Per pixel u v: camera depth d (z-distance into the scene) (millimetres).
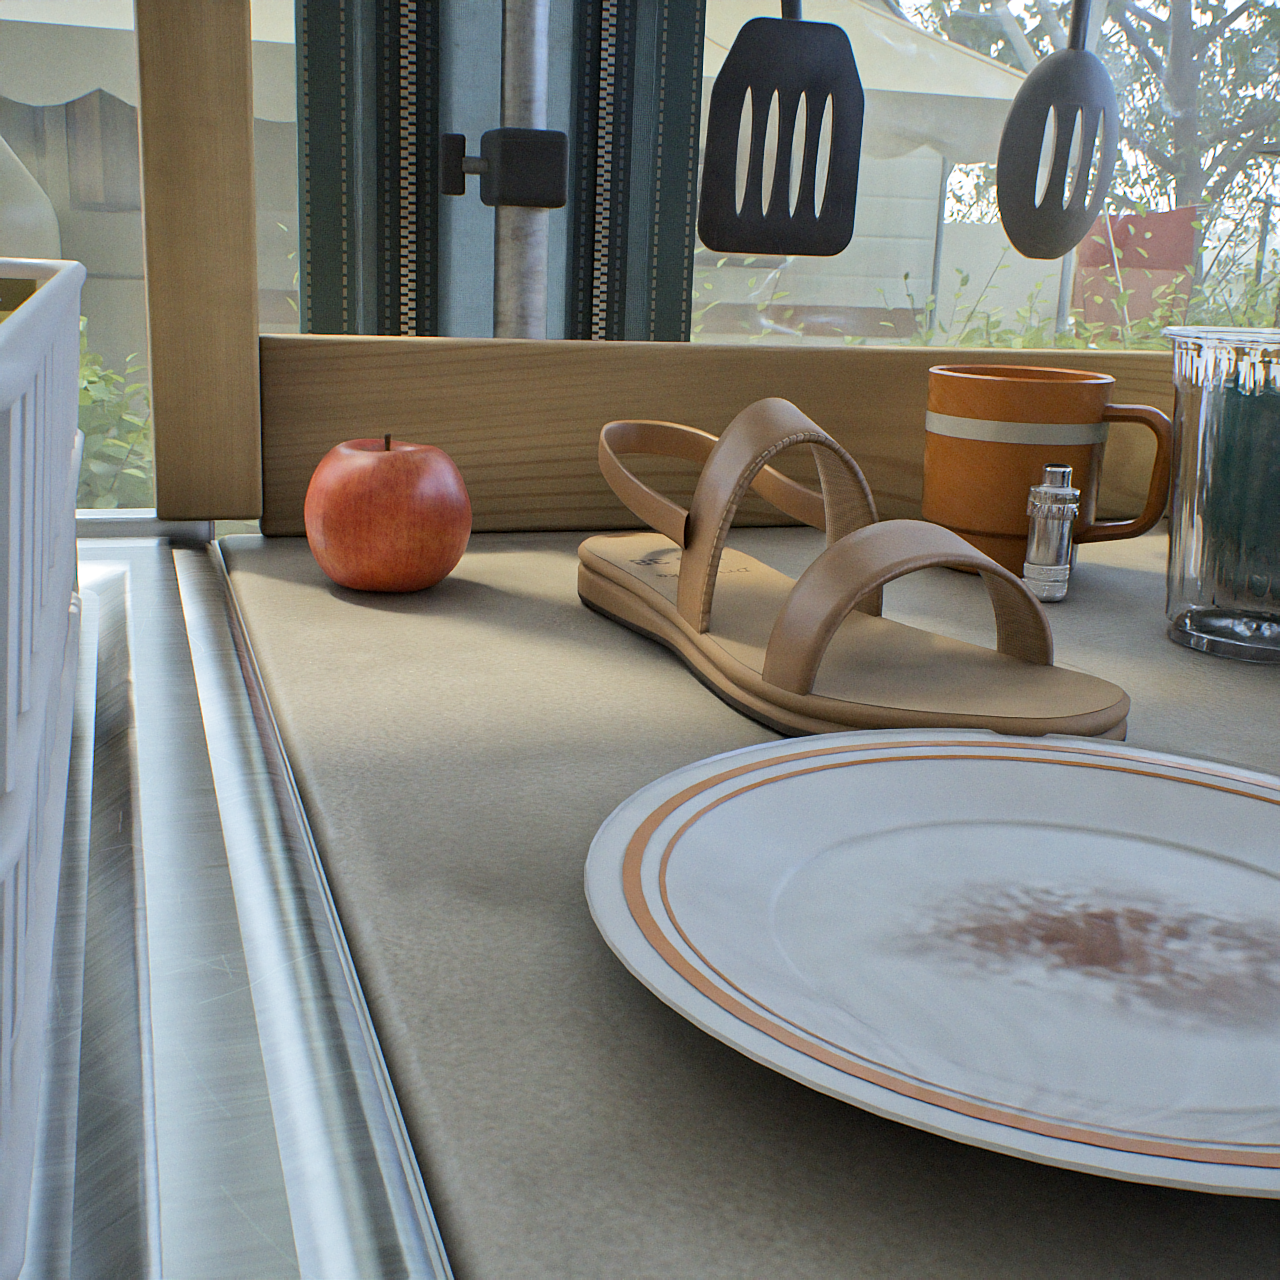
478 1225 216
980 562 448
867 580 431
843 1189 227
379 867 336
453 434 703
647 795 341
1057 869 338
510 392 706
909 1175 231
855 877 329
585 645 528
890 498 782
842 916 309
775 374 745
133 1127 232
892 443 775
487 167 723
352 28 725
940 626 576
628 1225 217
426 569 580
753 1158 234
